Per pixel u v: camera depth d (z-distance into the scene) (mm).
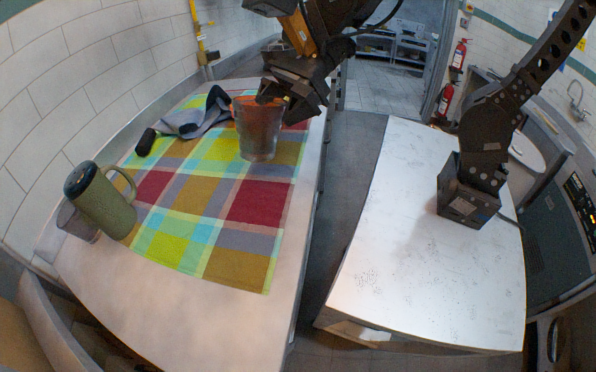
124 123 473
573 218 344
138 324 187
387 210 282
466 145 193
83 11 179
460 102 1644
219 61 852
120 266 244
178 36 588
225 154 413
